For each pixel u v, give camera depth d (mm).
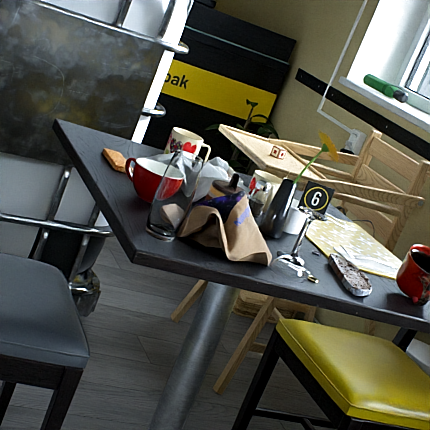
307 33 4451
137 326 3224
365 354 2422
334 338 2434
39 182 2816
